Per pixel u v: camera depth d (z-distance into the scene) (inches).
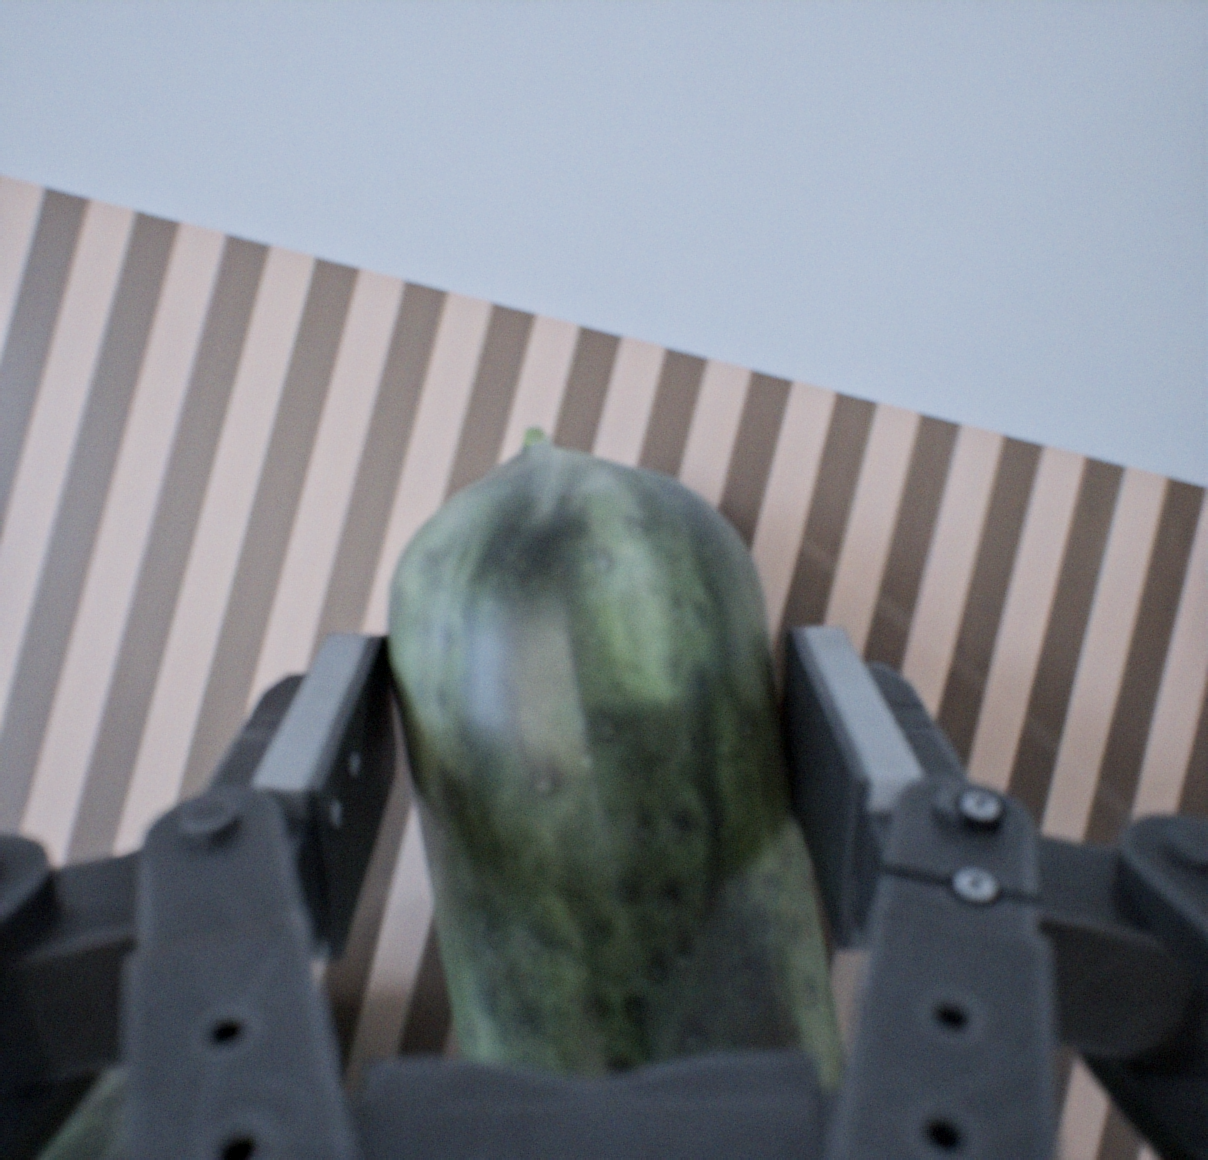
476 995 4.69
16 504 6.45
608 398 6.67
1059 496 6.84
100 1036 3.54
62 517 6.46
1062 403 6.92
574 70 6.76
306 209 6.65
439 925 5.03
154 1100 2.38
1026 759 6.80
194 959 2.79
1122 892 3.51
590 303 6.75
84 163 6.57
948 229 6.89
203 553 6.51
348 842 4.40
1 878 3.40
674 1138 2.55
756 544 6.71
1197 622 6.88
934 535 6.78
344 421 6.57
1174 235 6.98
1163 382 6.96
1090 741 6.82
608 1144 2.53
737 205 6.81
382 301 6.60
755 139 6.83
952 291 6.89
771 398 6.73
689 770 4.62
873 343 6.85
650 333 6.77
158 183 6.60
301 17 6.66
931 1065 2.46
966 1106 2.36
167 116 6.61
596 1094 2.71
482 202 6.71
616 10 6.78
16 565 6.44
